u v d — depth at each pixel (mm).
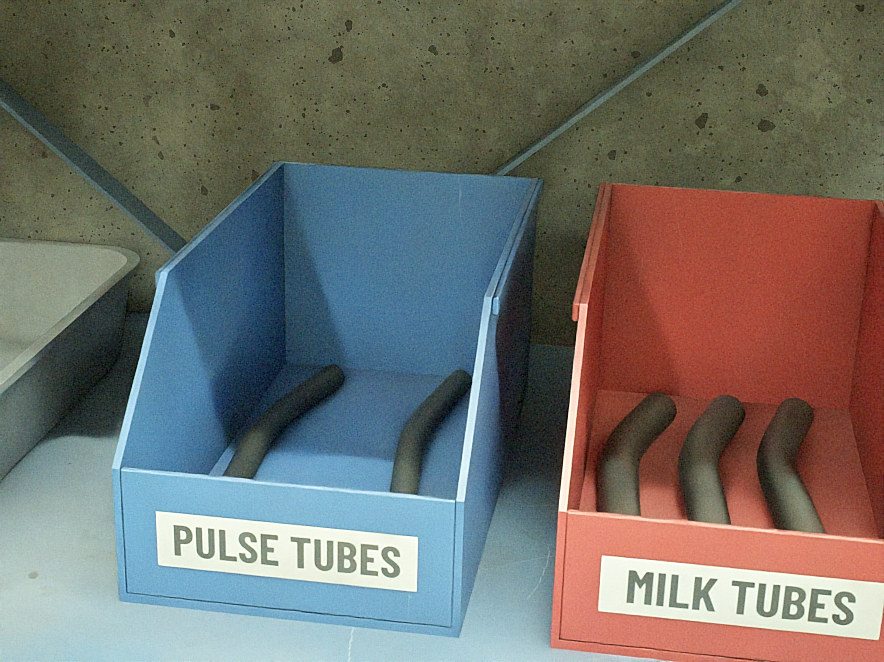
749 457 747
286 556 591
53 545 654
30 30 898
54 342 722
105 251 853
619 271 799
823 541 554
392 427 770
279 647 583
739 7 829
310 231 819
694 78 846
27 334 871
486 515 661
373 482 710
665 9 836
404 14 860
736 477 725
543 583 634
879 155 845
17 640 583
